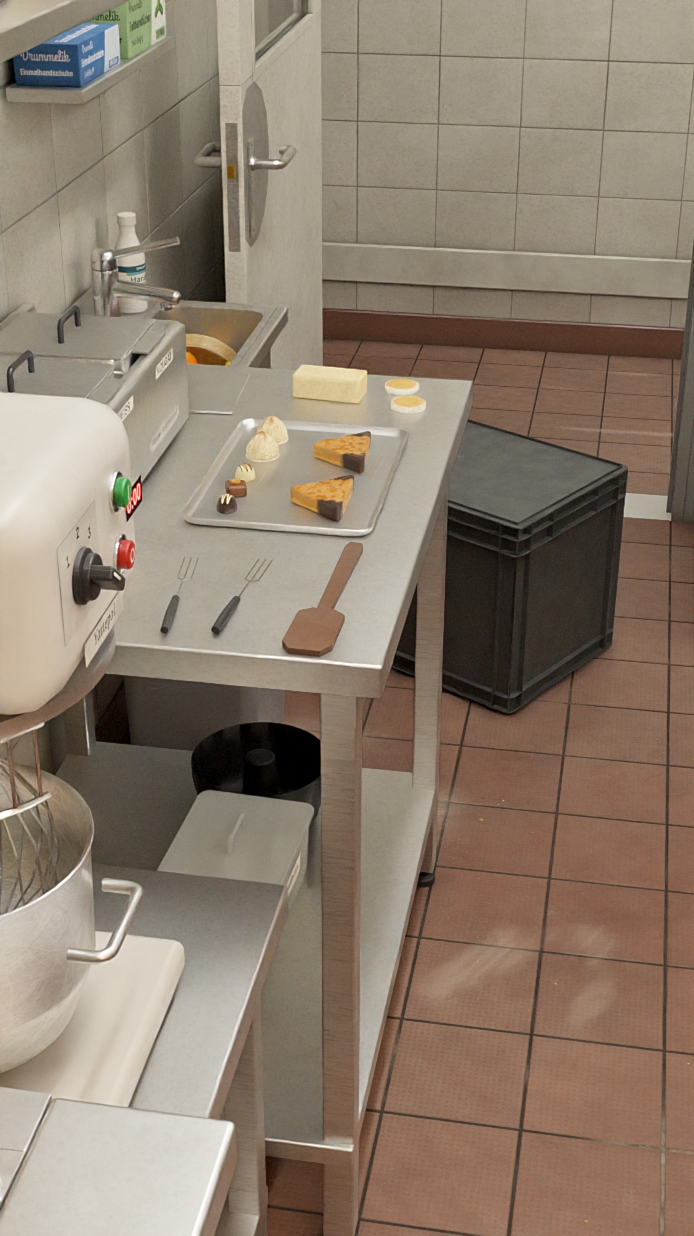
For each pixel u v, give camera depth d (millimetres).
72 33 2476
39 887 1507
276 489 2124
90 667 1325
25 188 2545
